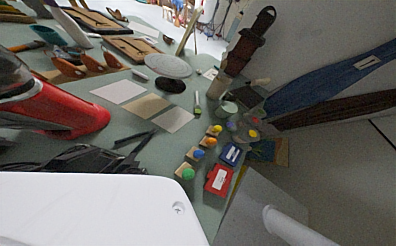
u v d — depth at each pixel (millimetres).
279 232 302
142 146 250
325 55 483
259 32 430
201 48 2760
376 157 486
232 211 327
